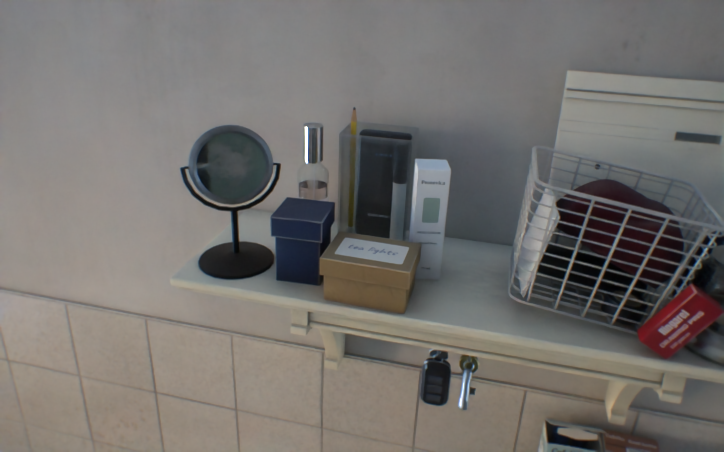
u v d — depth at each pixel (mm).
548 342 571
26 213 942
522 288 609
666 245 556
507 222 755
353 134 683
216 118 796
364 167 728
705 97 624
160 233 894
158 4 753
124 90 813
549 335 581
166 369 993
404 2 681
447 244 759
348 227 733
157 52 779
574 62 663
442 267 701
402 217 722
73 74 822
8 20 814
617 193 576
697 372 545
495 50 678
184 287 652
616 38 643
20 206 939
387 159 718
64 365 1050
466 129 721
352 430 946
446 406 883
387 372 884
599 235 575
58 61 820
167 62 781
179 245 894
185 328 947
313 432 968
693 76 640
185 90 791
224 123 796
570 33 652
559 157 648
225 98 781
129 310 971
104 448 1114
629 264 550
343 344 878
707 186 652
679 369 548
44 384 1083
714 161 644
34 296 1001
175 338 960
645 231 531
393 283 589
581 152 673
